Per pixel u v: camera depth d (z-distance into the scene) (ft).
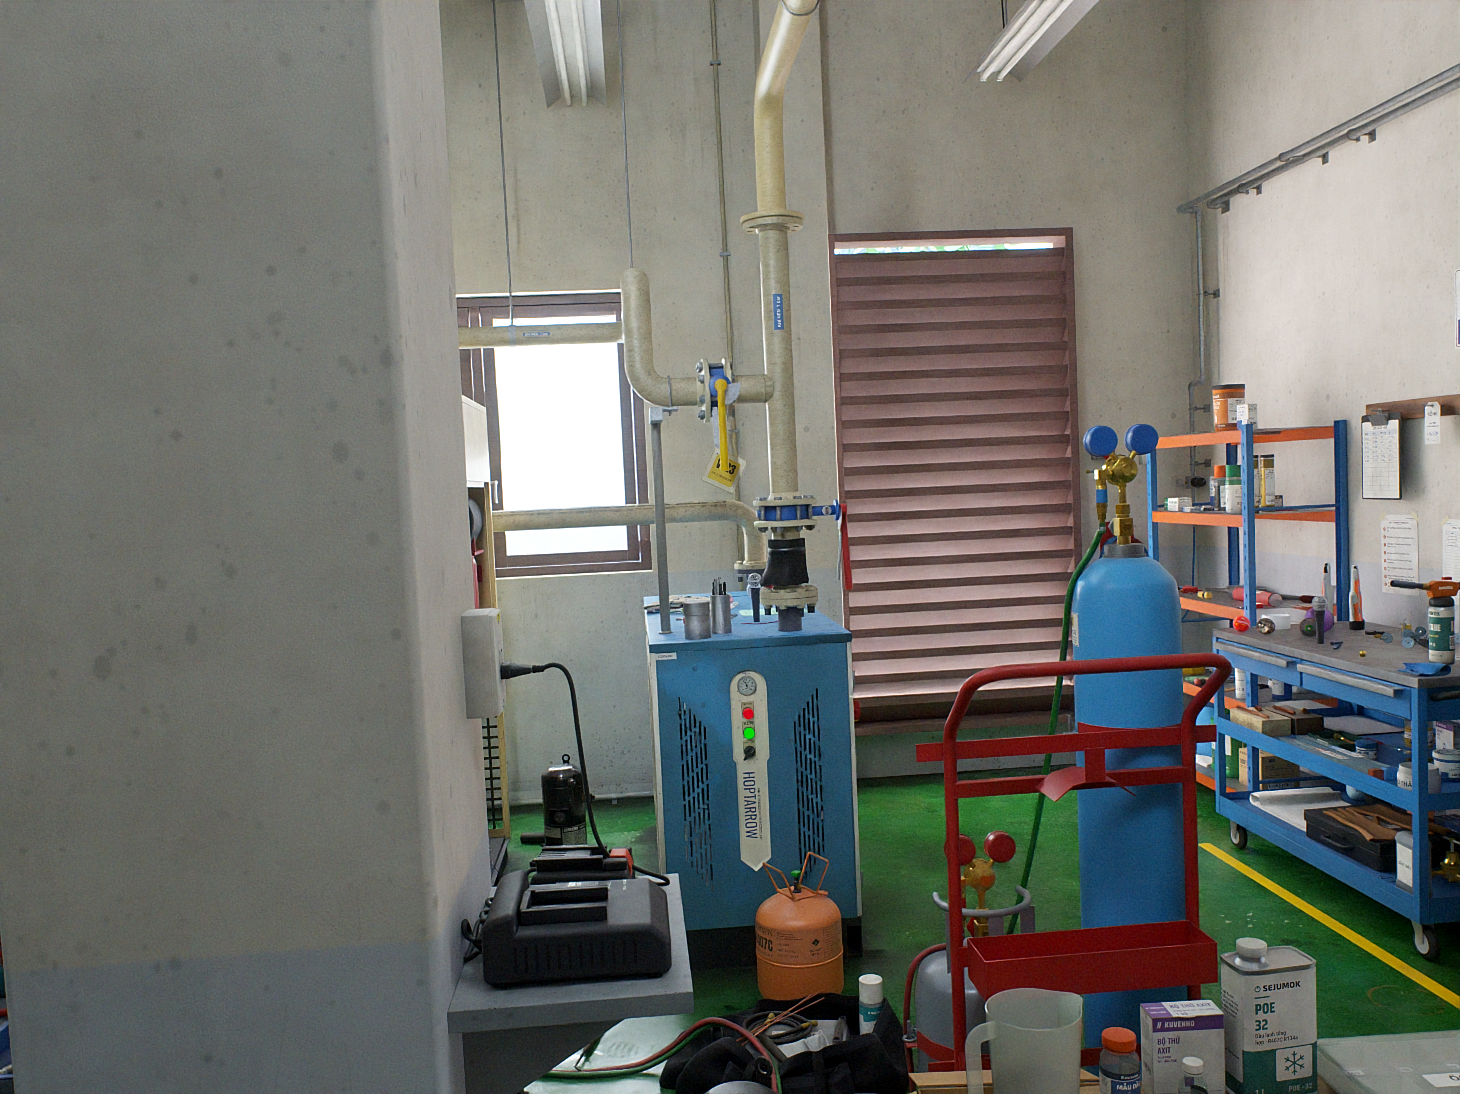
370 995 3.650
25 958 3.551
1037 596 18.824
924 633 18.694
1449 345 13.308
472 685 4.482
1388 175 14.206
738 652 11.758
